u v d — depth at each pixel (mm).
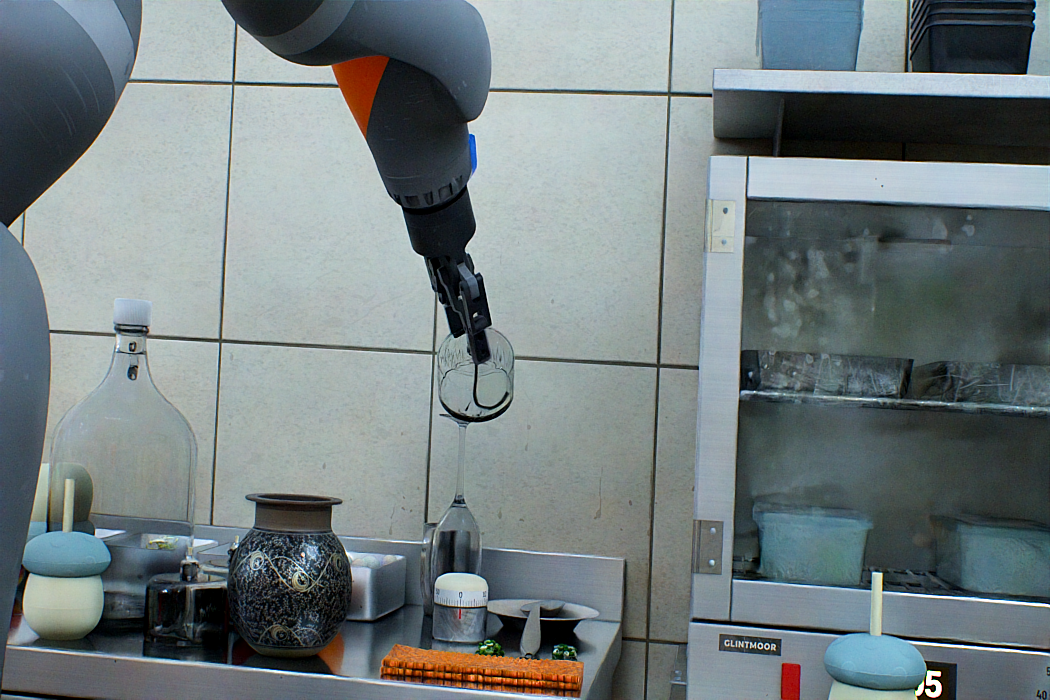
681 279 1763
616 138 1783
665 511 1755
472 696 1279
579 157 1790
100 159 1897
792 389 1375
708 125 1765
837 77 1485
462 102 1339
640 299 1770
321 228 1842
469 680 1313
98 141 1898
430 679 1310
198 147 1874
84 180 1899
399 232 1825
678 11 1776
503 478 1790
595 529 1768
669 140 1773
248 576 1347
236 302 1857
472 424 1799
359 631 1550
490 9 1816
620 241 1777
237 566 1362
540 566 1751
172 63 1885
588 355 1778
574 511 1773
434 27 1282
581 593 1742
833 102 1528
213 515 1851
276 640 1348
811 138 1730
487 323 1472
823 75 1488
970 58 1513
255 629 1348
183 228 1873
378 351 1825
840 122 1628
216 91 1873
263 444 1844
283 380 1843
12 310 790
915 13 1623
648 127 1777
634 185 1777
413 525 1807
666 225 1769
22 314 798
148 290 1878
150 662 1331
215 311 1862
